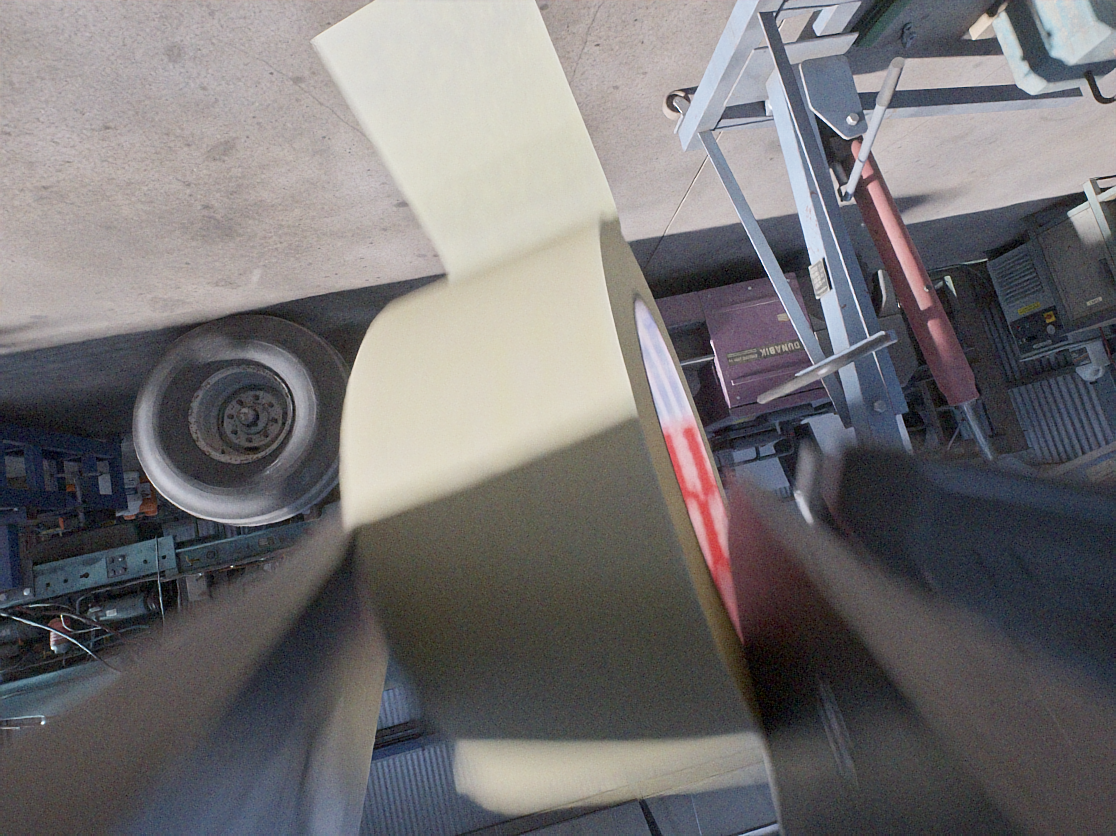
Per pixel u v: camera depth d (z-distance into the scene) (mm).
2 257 2013
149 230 2057
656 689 71
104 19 1290
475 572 73
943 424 5902
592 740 77
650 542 67
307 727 65
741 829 7086
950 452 93
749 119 1898
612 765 82
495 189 128
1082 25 1675
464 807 7790
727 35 1573
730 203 2933
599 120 2041
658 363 134
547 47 112
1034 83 1858
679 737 76
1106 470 1513
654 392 139
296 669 62
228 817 51
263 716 56
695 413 148
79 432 4089
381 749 7407
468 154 124
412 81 117
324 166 1941
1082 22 1673
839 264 1559
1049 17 1755
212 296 2628
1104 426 4850
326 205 2156
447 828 7737
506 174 126
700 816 7395
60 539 3511
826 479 116
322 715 68
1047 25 1765
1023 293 4757
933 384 5966
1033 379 5262
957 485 92
